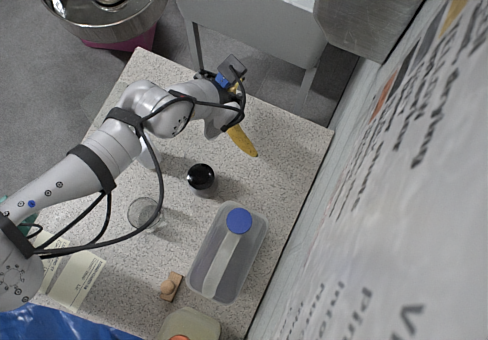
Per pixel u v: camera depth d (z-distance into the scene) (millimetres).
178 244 1046
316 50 1330
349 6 604
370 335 189
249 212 827
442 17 362
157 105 687
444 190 180
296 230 950
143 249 1044
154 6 1780
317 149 1100
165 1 1855
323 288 339
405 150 278
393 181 272
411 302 161
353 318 225
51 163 1984
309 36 1263
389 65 627
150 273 1031
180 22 2148
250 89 2064
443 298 138
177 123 697
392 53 662
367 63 1187
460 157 179
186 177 1084
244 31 1411
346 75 2078
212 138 867
